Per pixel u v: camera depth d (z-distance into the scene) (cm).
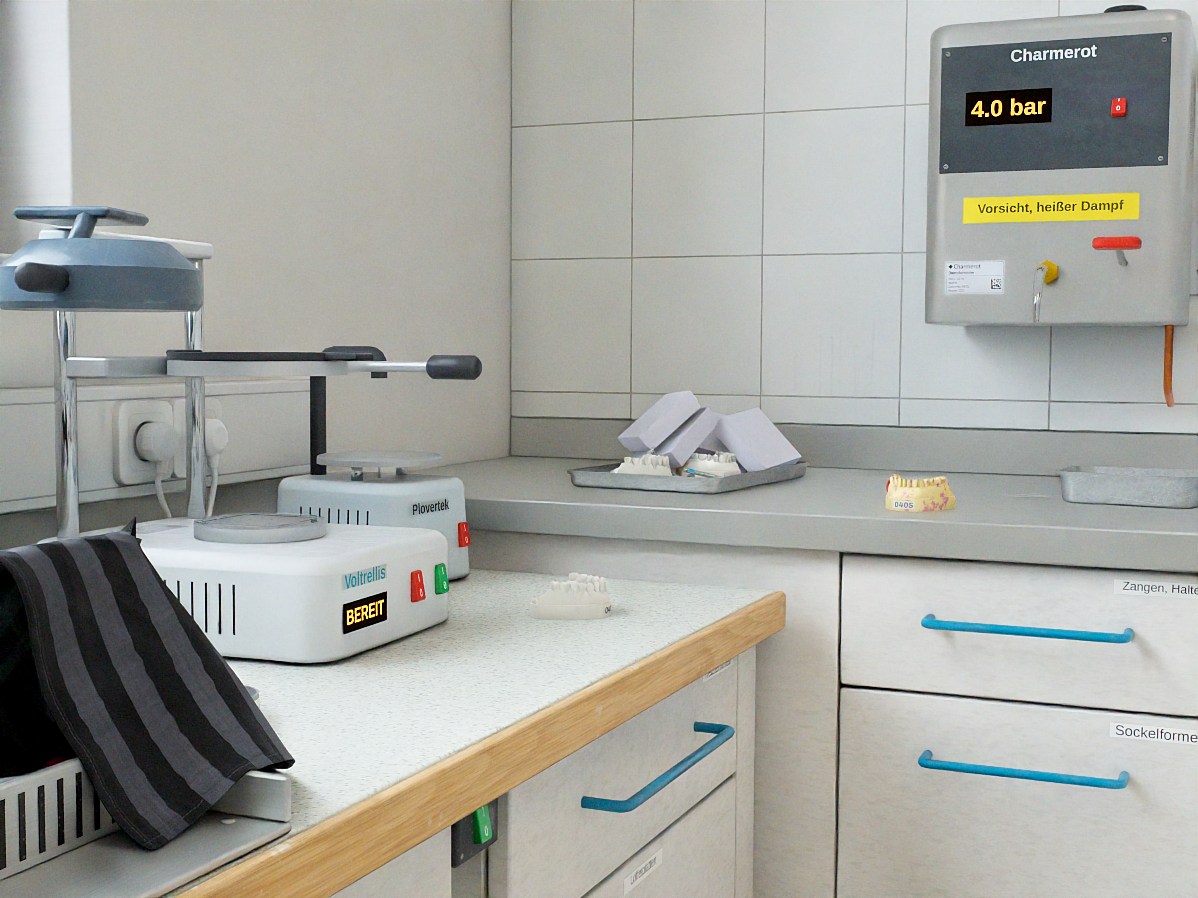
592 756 120.8
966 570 153.9
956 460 209.9
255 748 81.9
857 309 214.5
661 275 225.5
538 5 230.6
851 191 213.8
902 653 157.0
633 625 138.5
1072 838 151.4
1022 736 152.8
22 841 71.1
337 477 162.8
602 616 142.0
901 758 157.7
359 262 195.7
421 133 209.0
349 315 193.9
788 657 161.8
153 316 159.4
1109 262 179.0
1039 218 181.8
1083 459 203.4
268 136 176.9
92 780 74.6
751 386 221.2
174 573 123.0
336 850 80.9
